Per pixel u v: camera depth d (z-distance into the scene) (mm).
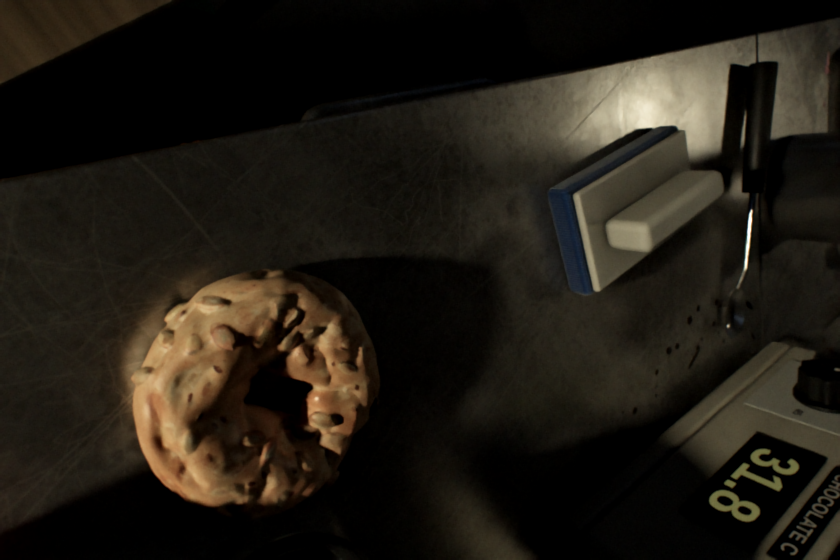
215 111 1023
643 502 308
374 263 233
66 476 176
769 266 454
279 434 196
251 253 202
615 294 335
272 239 206
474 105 253
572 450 330
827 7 2471
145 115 957
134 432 186
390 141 230
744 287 433
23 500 170
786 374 394
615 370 345
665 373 381
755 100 383
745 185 393
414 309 248
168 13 366
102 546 185
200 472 172
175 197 184
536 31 1465
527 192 280
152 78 837
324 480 205
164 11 341
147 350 185
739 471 314
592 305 323
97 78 786
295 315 181
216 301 176
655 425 382
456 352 266
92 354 176
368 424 242
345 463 237
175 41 837
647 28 1738
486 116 258
